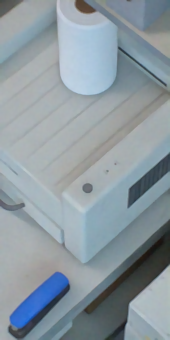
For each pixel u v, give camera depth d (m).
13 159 1.740
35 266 1.840
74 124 1.777
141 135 1.712
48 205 1.756
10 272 1.834
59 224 1.780
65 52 1.716
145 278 2.414
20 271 1.835
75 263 1.843
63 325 1.826
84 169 1.729
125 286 2.403
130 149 1.697
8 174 1.817
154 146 1.701
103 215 1.719
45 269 1.837
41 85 1.821
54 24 1.895
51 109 1.794
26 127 1.774
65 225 1.750
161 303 1.705
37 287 1.766
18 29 1.833
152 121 1.726
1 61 1.845
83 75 1.749
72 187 1.659
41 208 1.800
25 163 1.735
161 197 1.915
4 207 1.844
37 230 1.879
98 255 1.851
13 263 1.843
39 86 1.820
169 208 1.902
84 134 1.764
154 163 1.742
